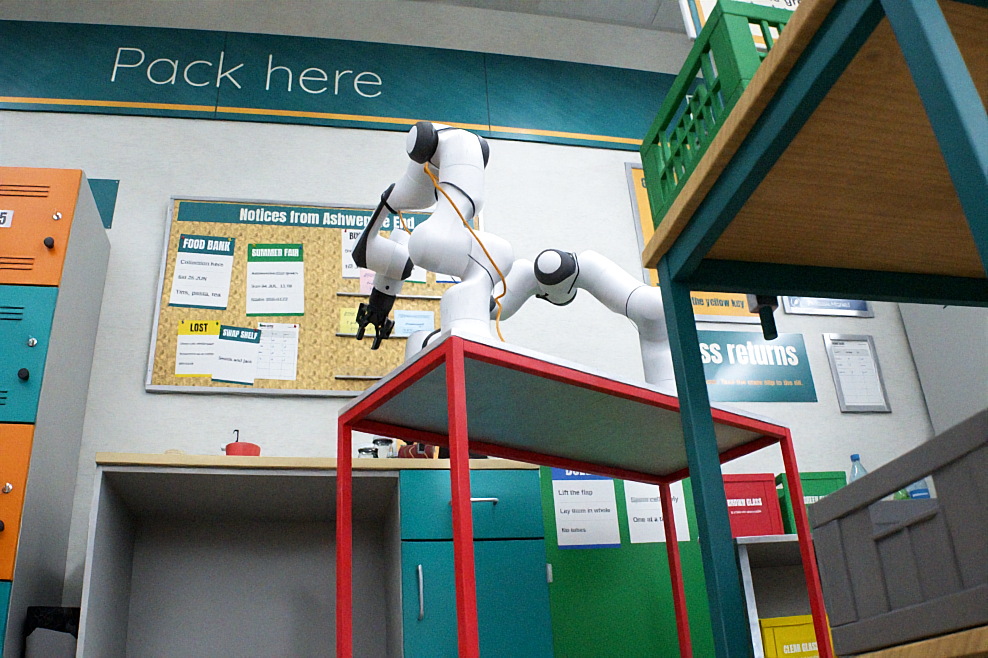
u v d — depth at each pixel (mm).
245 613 2482
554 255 2314
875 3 704
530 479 2323
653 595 2411
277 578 2549
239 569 2537
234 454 2366
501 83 3642
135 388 2736
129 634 2382
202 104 3282
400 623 2114
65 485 2443
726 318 3329
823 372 3326
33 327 2271
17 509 2048
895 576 758
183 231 3011
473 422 1870
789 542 2501
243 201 3111
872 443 3223
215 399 2779
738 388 3206
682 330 1105
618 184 3538
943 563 697
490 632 2116
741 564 2430
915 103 894
